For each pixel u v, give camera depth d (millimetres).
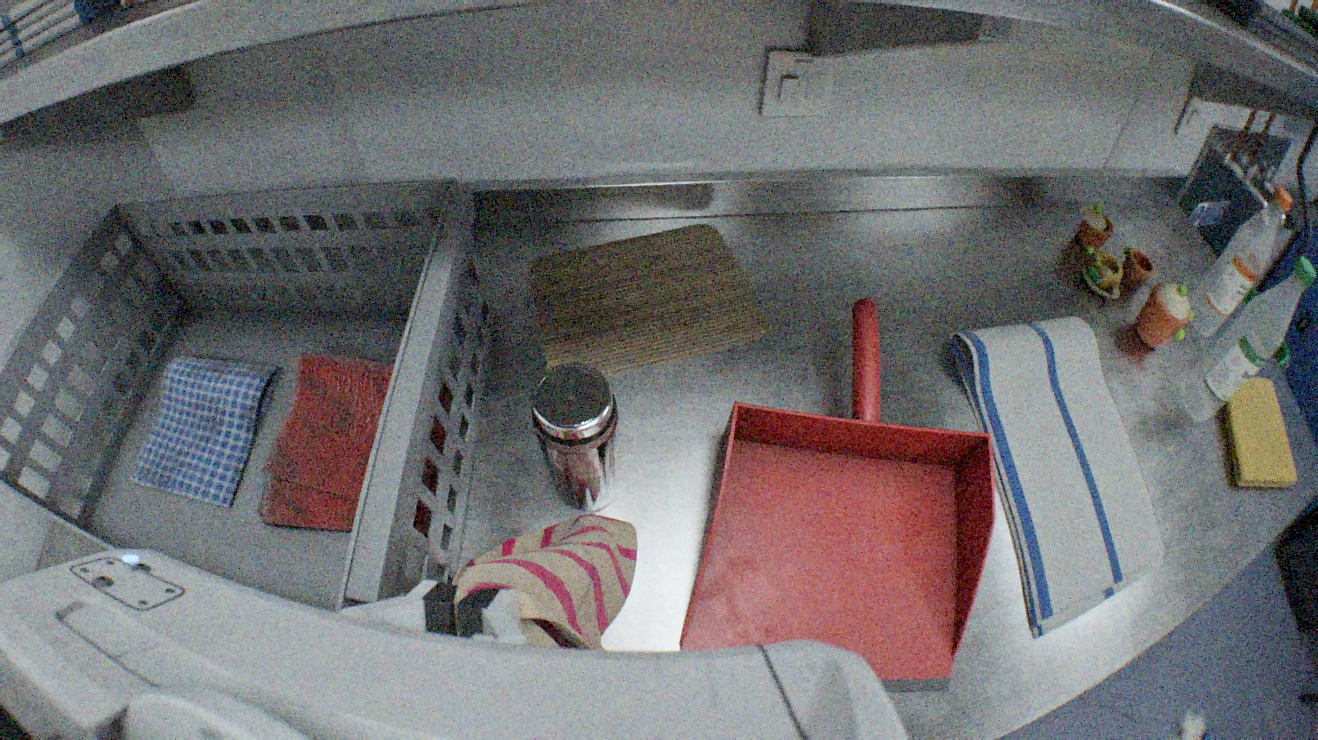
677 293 591
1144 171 569
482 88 596
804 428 408
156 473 439
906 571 328
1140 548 244
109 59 237
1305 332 496
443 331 355
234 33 231
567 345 553
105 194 578
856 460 415
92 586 76
